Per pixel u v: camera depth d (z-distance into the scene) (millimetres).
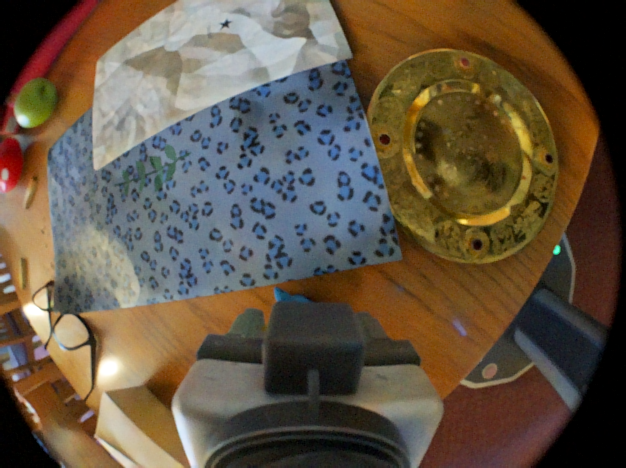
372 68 187
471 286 187
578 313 355
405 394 86
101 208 269
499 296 181
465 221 178
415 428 78
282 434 64
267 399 85
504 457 838
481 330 187
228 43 210
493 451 855
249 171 219
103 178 264
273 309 110
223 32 210
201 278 240
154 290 256
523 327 540
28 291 366
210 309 243
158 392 280
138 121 242
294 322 98
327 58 191
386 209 186
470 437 886
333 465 54
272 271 222
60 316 280
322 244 209
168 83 229
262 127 212
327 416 68
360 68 189
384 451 65
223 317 241
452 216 180
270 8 196
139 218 253
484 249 171
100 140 260
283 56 200
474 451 883
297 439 64
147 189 247
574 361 301
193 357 256
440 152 182
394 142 182
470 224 176
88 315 301
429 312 197
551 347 394
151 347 271
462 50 155
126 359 288
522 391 810
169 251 247
